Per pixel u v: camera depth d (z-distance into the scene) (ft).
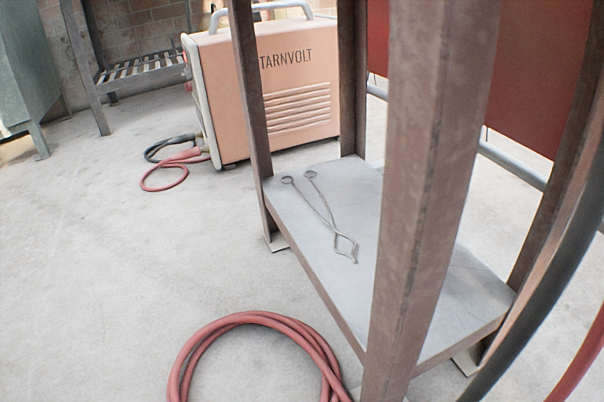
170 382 1.699
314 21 3.435
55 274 2.576
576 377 0.672
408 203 0.750
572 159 1.073
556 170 1.154
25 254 2.806
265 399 1.730
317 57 3.387
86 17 5.281
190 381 1.827
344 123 2.534
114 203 3.389
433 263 0.859
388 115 0.719
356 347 1.460
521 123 1.463
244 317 2.039
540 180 1.437
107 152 4.467
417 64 0.580
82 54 4.211
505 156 1.613
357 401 1.668
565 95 1.202
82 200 3.497
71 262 2.690
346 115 2.503
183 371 1.879
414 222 0.749
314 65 3.423
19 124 4.188
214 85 3.137
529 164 3.448
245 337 2.059
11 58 3.688
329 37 3.312
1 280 2.528
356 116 2.526
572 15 1.036
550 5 1.105
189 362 1.879
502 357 0.609
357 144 2.649
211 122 3.314
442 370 1.773
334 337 2.021
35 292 2.411
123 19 5.825
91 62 5.995
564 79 1.180
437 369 1.782
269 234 2.655
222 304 2.278
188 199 3.335
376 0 2.175
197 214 3.123
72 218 3.230
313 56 3.364
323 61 3.436
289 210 2.179
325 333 2.049
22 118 4.116
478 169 3.418
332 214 2.116
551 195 1.206
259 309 2.229
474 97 0.603
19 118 4.094
